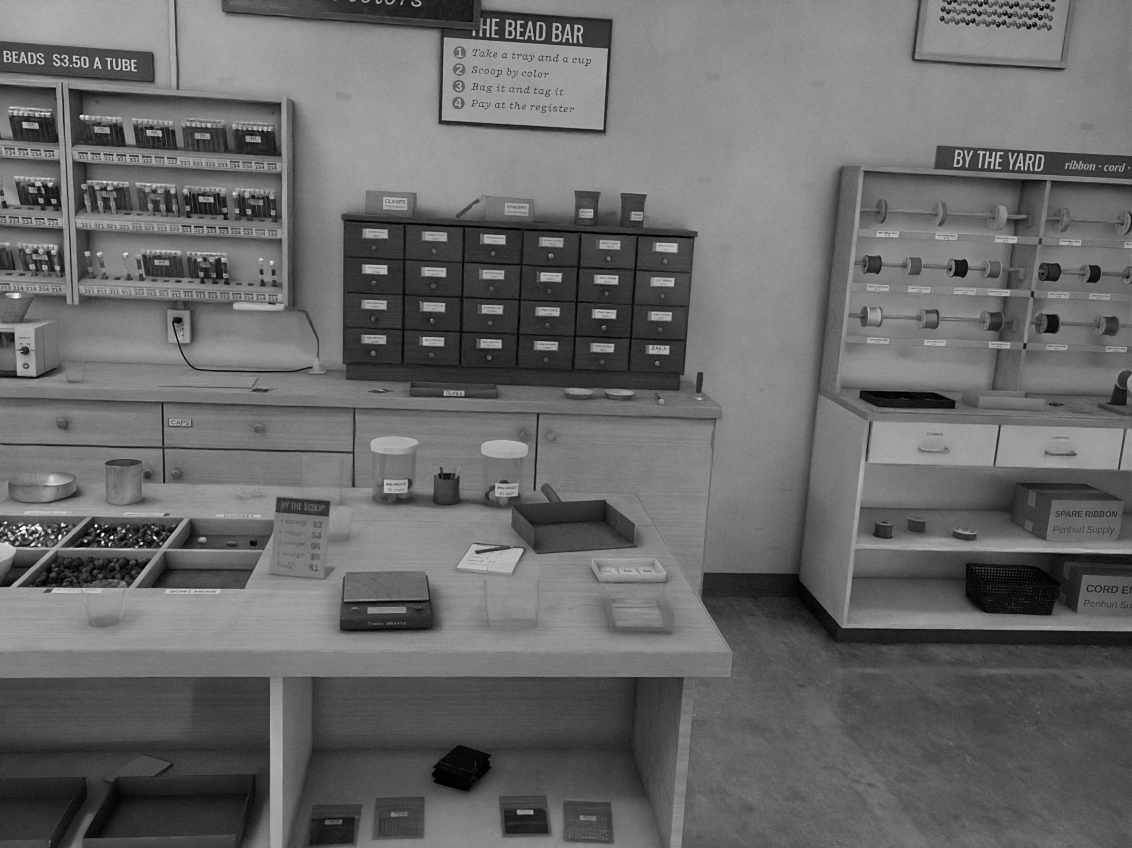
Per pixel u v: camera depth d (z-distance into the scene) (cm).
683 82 395.3
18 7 367.6
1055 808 297.4
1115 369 435.5
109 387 351.0
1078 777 314.5
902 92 404.4
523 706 218.2
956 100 407.1
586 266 383.0
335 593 187.0
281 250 392.0
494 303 382.5
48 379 358.7
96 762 207.3
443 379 389.4
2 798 193.9
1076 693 369.4
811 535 428.6
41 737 209.1
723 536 435.6
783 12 393.6
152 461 356.6
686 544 382.4
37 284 373.4
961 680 374.4
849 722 339.5
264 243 390.8
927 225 414.7
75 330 392.2
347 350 380.8
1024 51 404.2
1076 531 407.4
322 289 398.1
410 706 215.7
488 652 167.1
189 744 212.6
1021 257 413.2
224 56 377.4
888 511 433.3
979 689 368.2
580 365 390.6
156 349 396.6
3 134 374.2
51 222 370.0
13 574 198.4
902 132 407.6
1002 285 423.0
